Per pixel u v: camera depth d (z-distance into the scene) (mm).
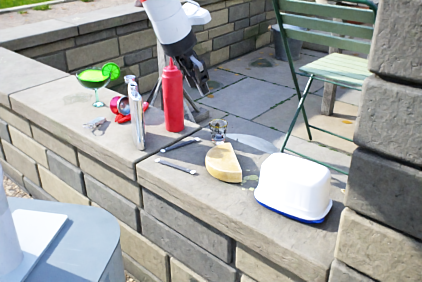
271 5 3651
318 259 700
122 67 2633
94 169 1207
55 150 1355
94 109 1261
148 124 1162
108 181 1173
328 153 2078
